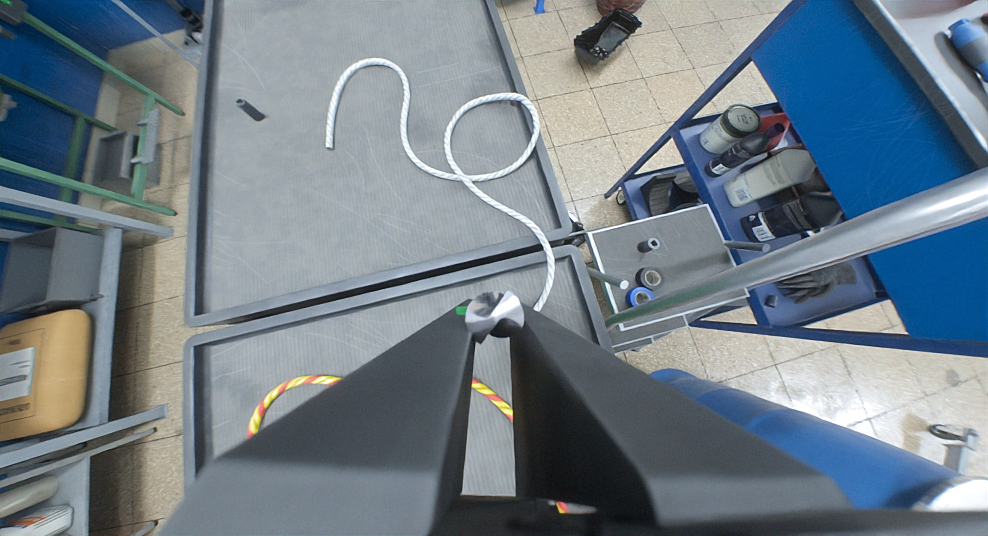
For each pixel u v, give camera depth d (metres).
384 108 0.275
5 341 0.849
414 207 0.247
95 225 1.277
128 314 1.179
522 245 0.223
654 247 0.473
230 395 0.213
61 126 1.221
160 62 1.543
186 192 1.320
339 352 0.219
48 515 0.760
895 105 0.337
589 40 1.383
